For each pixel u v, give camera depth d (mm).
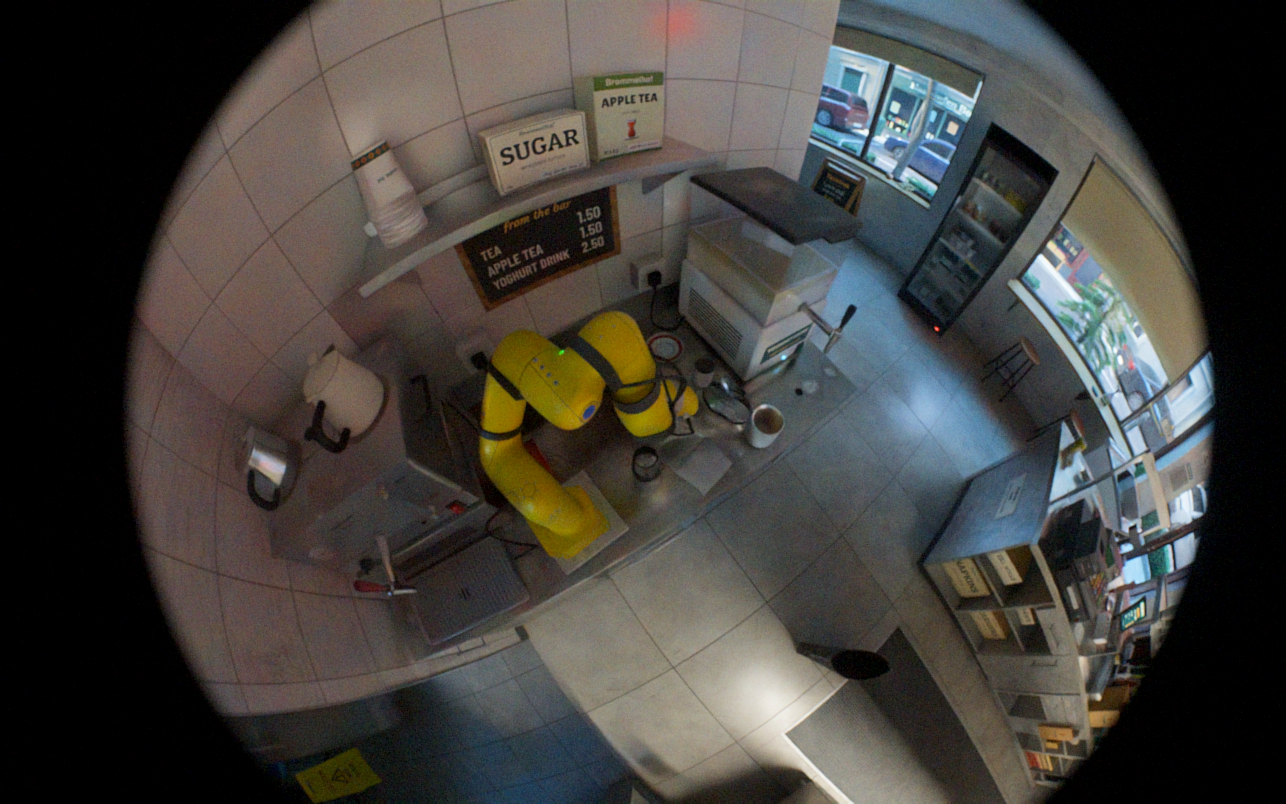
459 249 499
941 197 1910
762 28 359
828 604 1364
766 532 1558
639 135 421
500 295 650
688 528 812
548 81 338
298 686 159
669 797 833
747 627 1325
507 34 224
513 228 543
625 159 436
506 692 1091
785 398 887
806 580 1432
